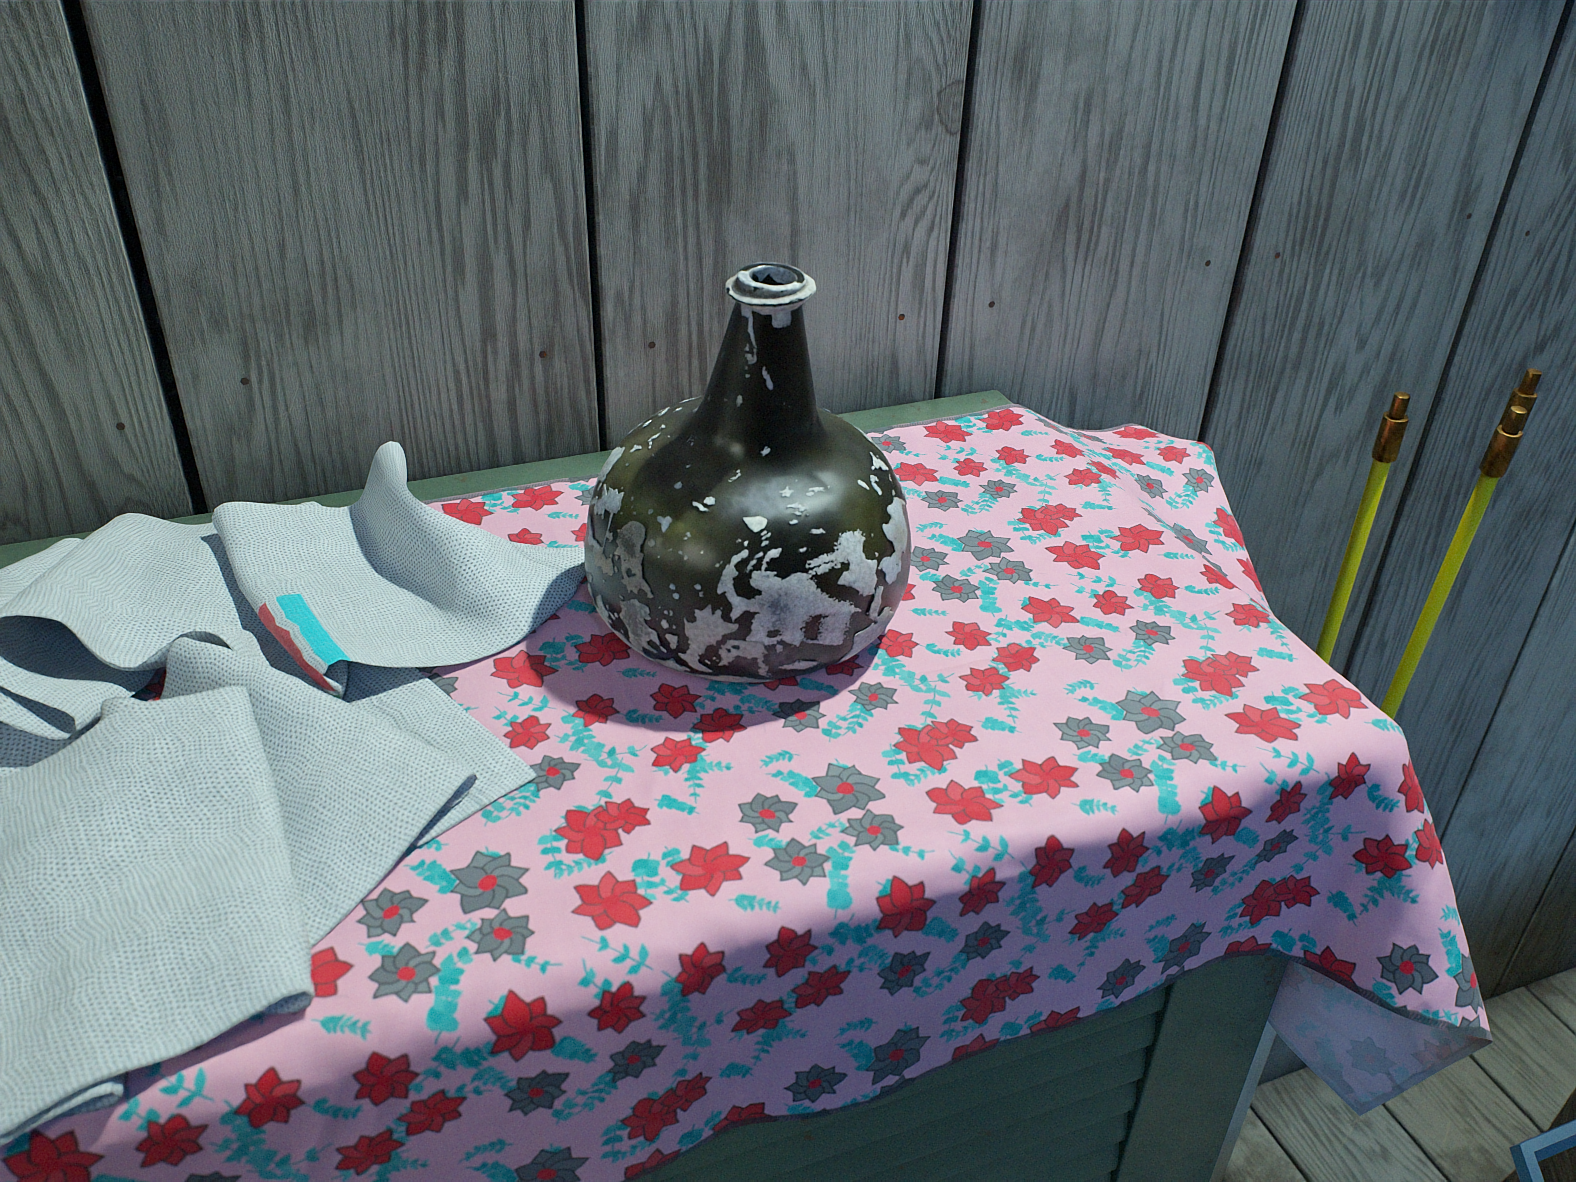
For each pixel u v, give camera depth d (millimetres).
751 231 703
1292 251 848
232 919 429
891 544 550
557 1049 443
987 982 521
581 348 702
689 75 647
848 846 485
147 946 421
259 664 527
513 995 432
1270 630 604
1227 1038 663
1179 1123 695
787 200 701
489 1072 437
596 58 626
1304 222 839
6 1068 392
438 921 453
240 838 461
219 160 590
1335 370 921
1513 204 898
